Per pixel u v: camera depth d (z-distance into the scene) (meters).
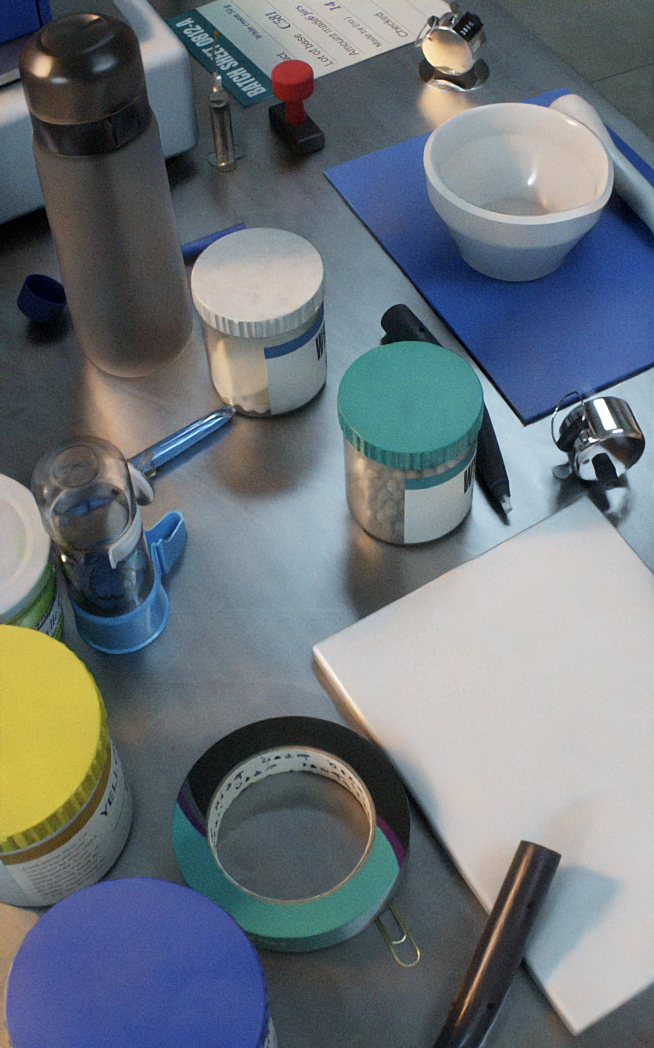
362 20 1.011
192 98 0.868
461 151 0.830
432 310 0.821
